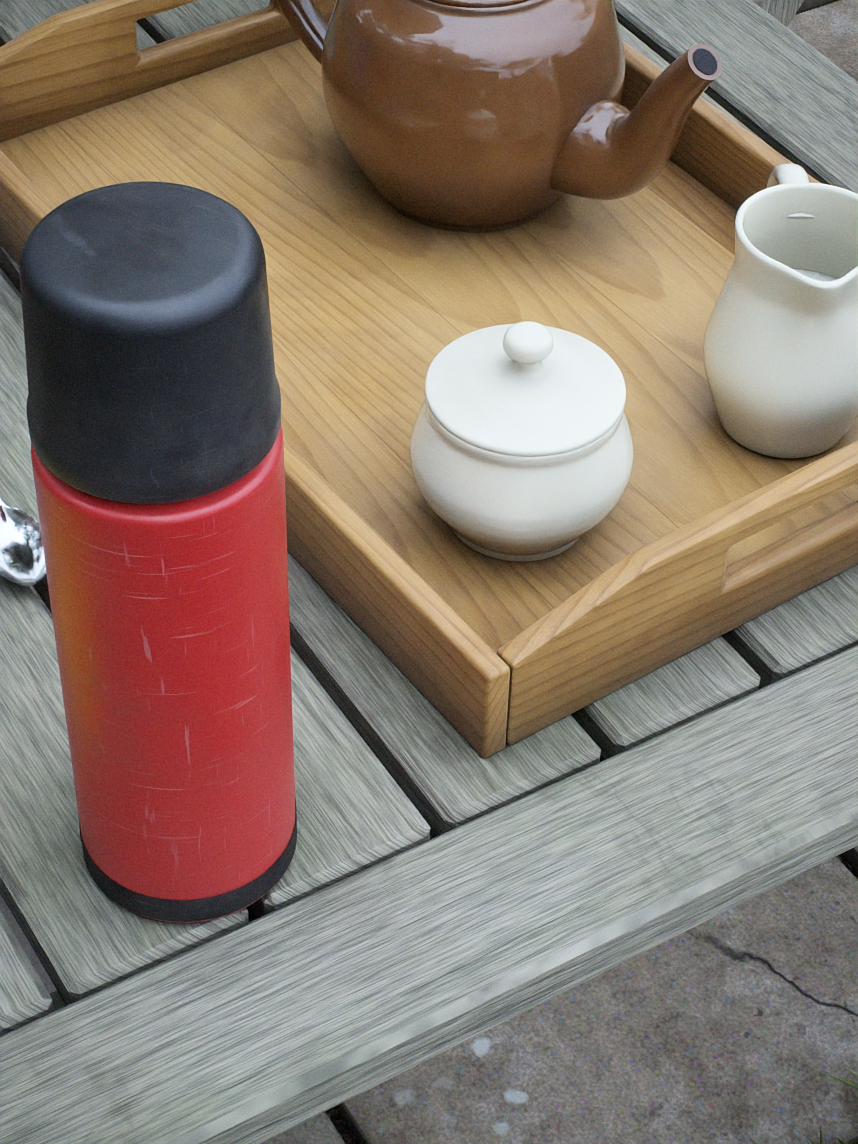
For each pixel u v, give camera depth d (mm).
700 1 1260
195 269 642
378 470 968
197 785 757
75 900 816
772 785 861
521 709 860
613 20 1050
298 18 1127
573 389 892
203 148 1134
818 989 1694
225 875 794
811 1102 1626
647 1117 1615
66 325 635
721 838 842
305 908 815
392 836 840
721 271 1071
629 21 1250
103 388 644
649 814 849
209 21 1235
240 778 764
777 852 840
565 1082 1634
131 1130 750
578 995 1687
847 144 1164
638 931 819
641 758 869
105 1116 754
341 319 1040
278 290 1054
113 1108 756
